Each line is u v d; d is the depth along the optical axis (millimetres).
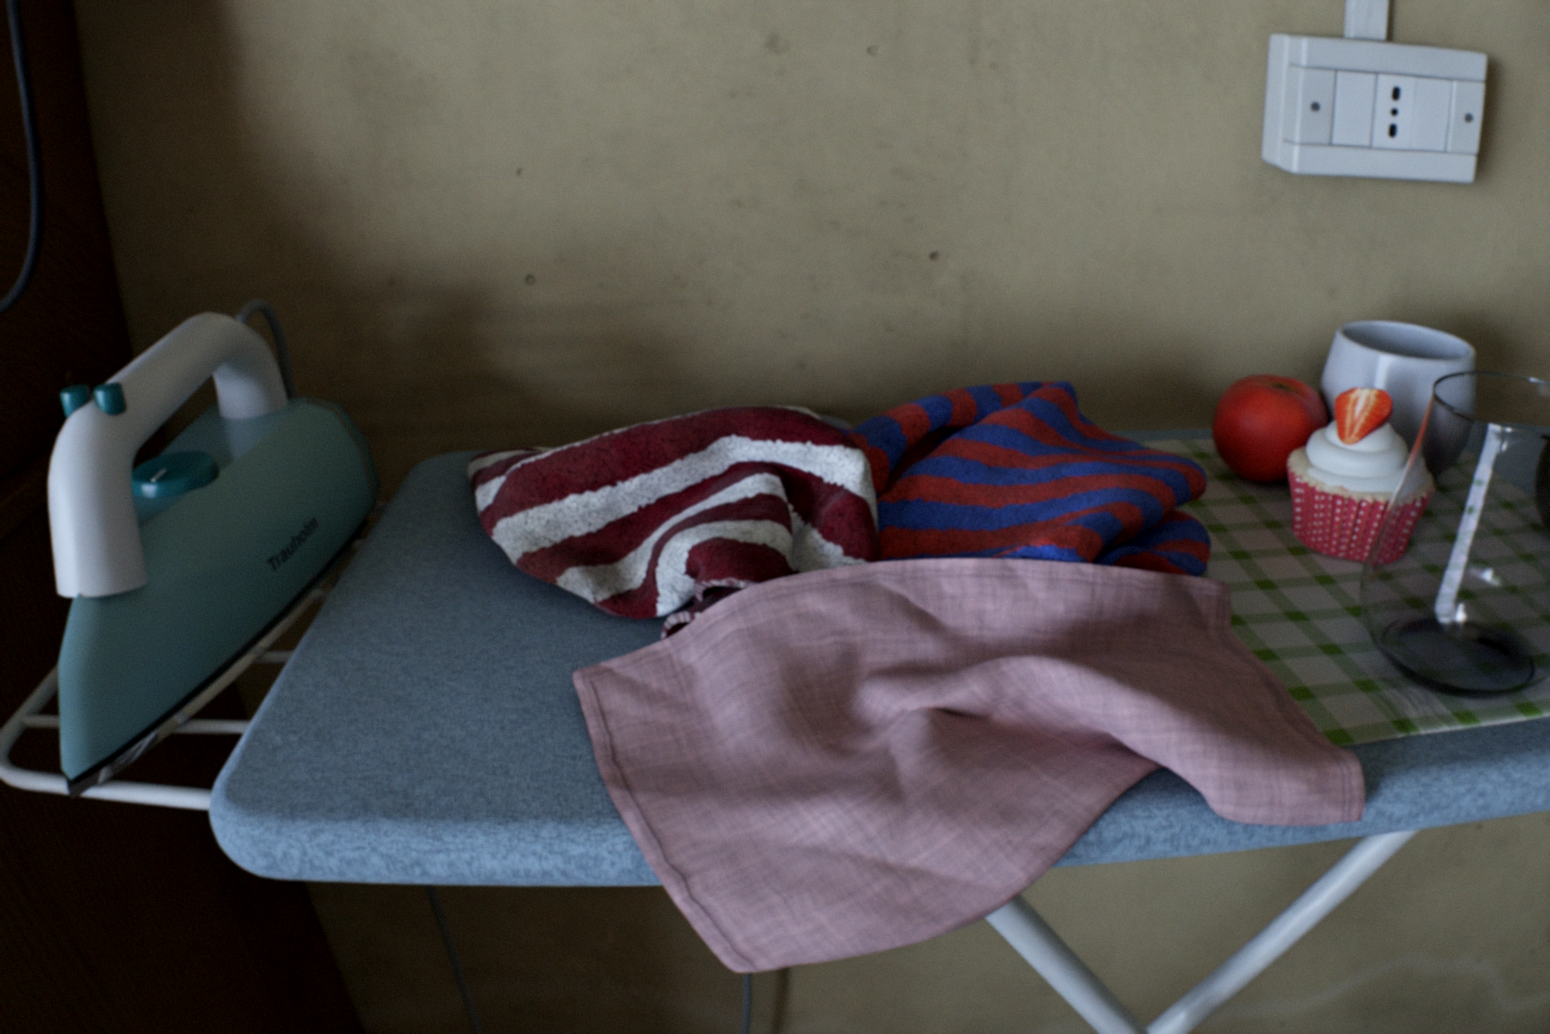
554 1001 963
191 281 675
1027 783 377
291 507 535
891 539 487
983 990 972
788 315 701
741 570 442
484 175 656
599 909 912
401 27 615
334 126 638
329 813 373
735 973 950
